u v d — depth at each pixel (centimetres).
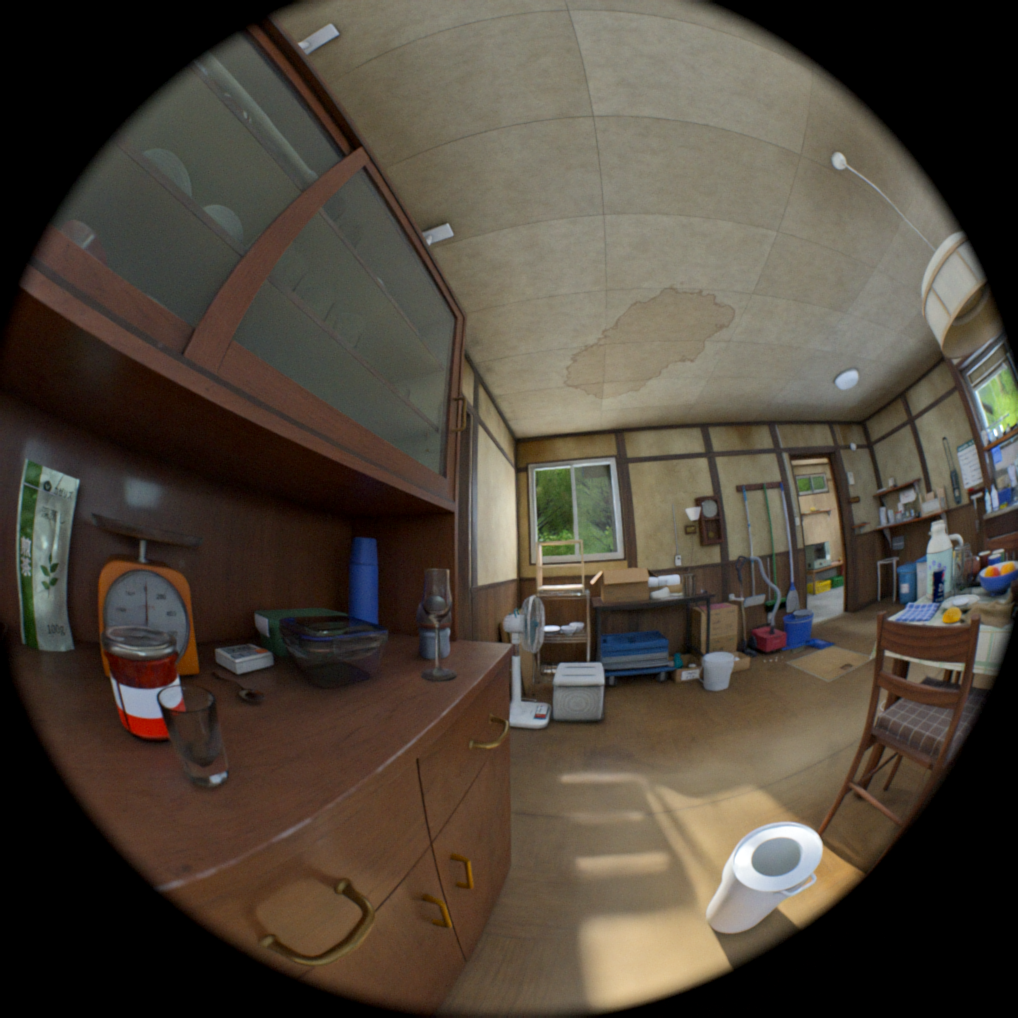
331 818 10.2
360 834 12.1
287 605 54.6
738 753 78.6
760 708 108.1
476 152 63.9
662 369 200.3
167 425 19.6
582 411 272.9
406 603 70.9
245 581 44.9
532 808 77.9
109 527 12.7
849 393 164.8
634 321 155.7
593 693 155.8
